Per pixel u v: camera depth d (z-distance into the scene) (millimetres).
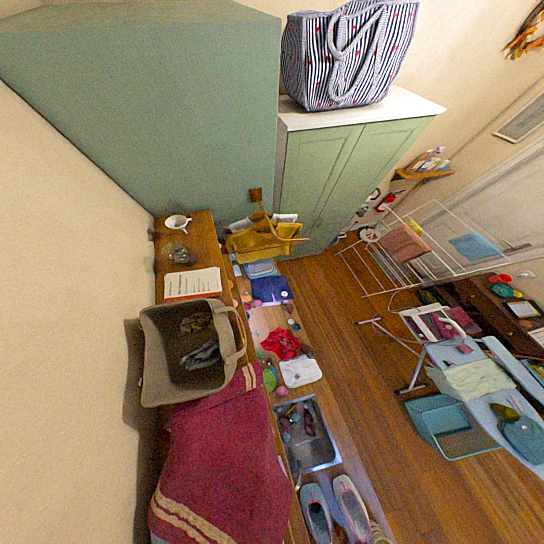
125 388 400
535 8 802
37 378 264
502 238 1580
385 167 1104
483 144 1457
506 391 1101
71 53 342
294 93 767
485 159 1473
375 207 2317
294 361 1176
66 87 383
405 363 1914
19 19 388
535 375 1434
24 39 317
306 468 943
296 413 1166
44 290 310
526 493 1437
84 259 406
